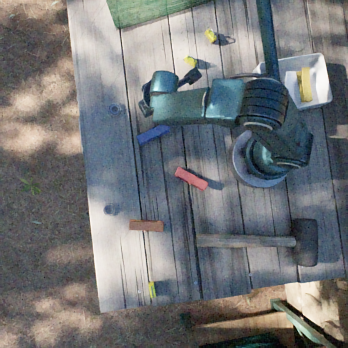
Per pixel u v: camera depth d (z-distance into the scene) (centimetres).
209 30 82.4
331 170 86.4
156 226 79.7
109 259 79.8
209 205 82.8
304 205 85.1
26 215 161.3
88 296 161.6
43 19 167.8
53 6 168.7
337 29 88.8
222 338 150.3
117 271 79.8
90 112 81.5
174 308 165.2
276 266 83.4
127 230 80.6
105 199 80.6
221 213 83.0
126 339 162.1
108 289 79.4
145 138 80.7
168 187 82.1
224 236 79.9
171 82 55.7
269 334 150.6
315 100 86.6
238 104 43.8
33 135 163.9
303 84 84.8
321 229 85.1
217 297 81.6
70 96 166.6
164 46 84.2
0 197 160.7
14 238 160.1
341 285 120.6
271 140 48.1
